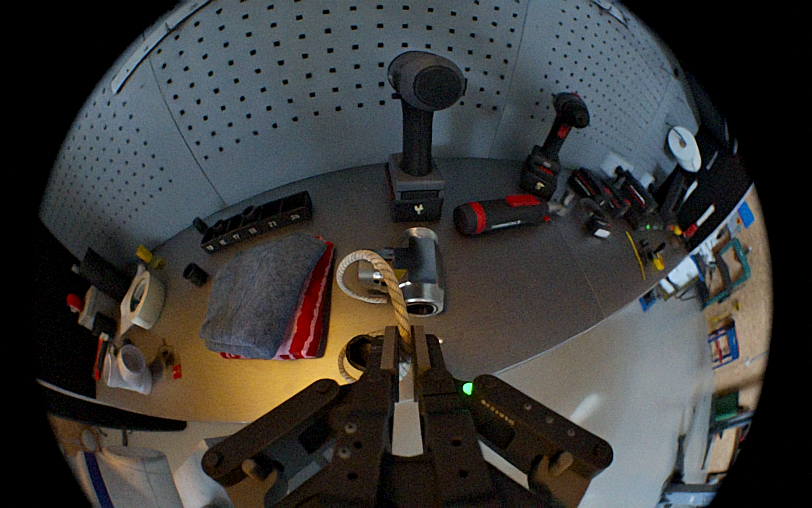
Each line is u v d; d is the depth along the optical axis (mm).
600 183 340
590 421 932
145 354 208
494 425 71
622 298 269
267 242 235
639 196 309
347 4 80
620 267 300
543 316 255
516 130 340
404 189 254
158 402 177
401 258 226
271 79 166
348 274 277
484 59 189
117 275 221
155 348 216
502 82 232
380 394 68
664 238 389
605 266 297
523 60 175
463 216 273
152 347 216
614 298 268
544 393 1049
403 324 107
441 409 61
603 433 874
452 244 299
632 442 772
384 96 255
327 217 321
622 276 290
